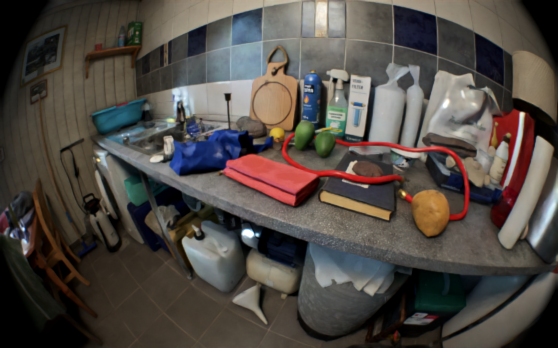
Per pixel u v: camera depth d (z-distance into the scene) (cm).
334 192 32.8
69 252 69.1
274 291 102.6
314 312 58.5
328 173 37.4
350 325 53.6
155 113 134.0
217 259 82.2
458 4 26.0
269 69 76.7
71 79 63.5
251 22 71.2
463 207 31.5
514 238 14.4
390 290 40.0
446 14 33.0
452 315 43.3
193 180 41.0
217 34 80.8
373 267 39.8
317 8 57.4
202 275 96.6
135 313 67.6
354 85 59.6
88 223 93.6
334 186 34.5
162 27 92.4
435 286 55.0
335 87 67.4
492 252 17.4
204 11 76.0
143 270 99.6
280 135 60.6
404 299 53.5
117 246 107.5
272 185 34.9
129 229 114.4
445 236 24.5
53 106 53.7
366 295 40.7
